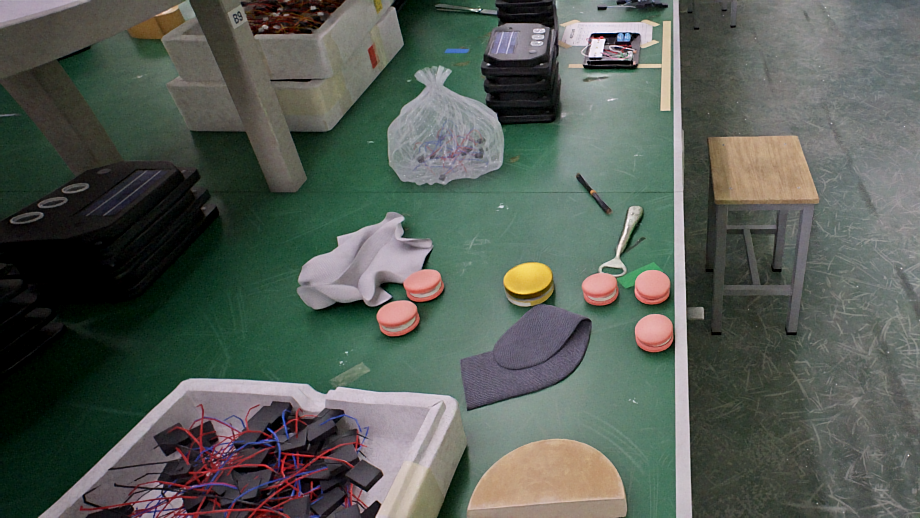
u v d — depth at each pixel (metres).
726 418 1.618
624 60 1.461
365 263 0.906
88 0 0.719
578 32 1.635
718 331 1.828
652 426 0.707
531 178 1.103
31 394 0.772
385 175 1.116
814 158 2.587
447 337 0.815
